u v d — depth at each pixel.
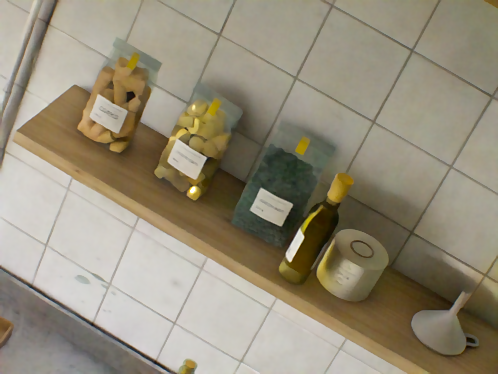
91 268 2.443
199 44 2.134
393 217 2.150
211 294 2.365
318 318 2.016
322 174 2.162
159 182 2.111
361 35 2.020
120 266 2.414
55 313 2.482
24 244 2.479
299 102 2.116
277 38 2.076
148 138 2.203
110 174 2.074
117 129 2.097
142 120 2.245
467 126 2.024
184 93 2.189
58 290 2.501
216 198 2.140
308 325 2.317
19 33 2.257
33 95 2.308
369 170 2.126
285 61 2.090
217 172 2.204
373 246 2.072
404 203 2.130
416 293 2.149
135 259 2.393
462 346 2.060
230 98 2.160
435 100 2.024
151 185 2.095
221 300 2.363
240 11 2.078
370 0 1.986
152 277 2.398
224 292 2.352
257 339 2.374
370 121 2.085
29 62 2.277
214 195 2.144
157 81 2.197
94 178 2.052
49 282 2.500
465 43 1.960
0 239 2.497
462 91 2.000
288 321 2.329
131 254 2.391
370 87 2.056
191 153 2.062
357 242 2.063
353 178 2.144
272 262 2.058
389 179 2.120
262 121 2.158
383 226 2.165
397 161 2.099
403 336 2.037
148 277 2.402
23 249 2.486
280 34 2.071
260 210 2.059
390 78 2.036
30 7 2.223
